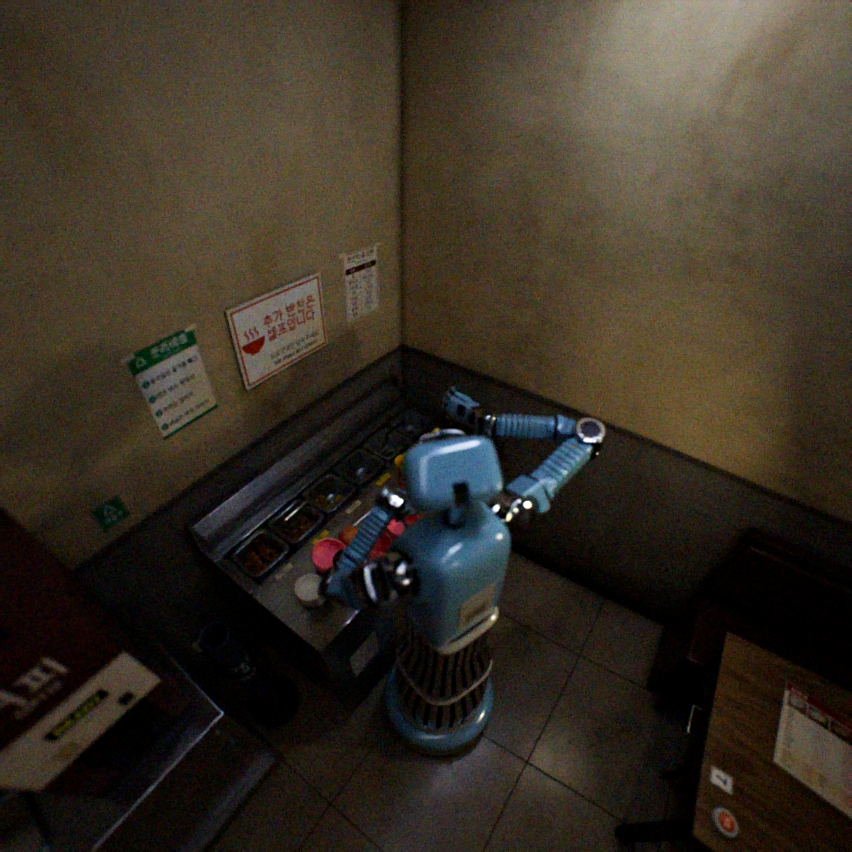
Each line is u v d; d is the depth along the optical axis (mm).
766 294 1138
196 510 1406
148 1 752
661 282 1305
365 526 1133
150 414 1132
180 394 1196
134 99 793
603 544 2089
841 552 1388
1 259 722
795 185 965
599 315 1493
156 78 809
